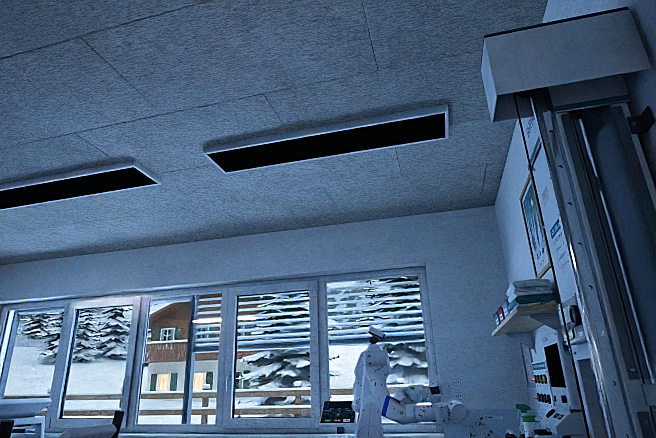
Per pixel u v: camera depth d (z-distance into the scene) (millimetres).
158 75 2072
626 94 1140
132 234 4180
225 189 3292
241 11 1732
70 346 4576
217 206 3596
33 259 4869
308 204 3614
